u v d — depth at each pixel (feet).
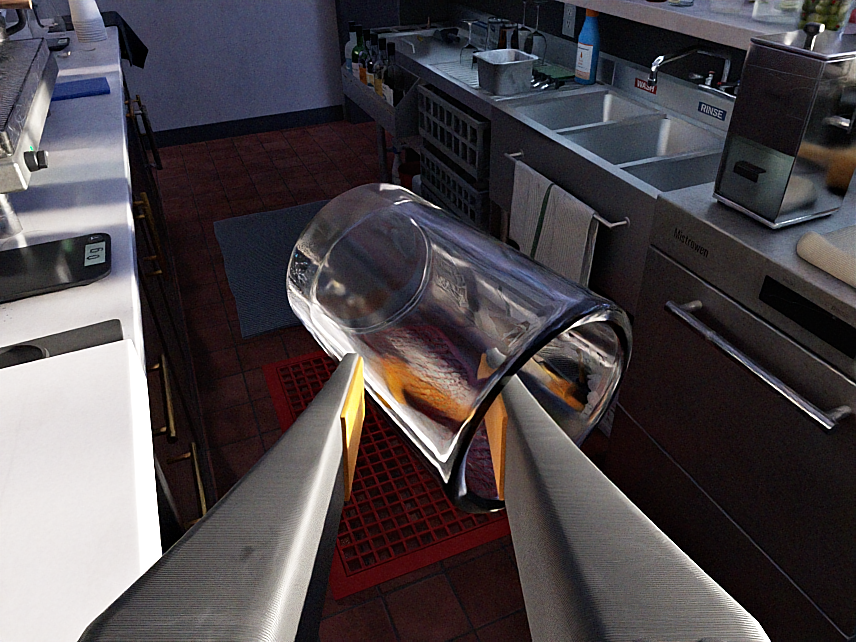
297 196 10.565
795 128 3.064
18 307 2.426
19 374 1.313
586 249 5.038
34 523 1.004
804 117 3.006
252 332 7.370
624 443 4.787
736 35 4.105
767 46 3.100
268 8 12.097
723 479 3.852
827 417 2.855
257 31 12.233
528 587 0.345
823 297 2.910
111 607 0.252
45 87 3.773
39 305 2.434
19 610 0.883
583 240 4.980
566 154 5.210
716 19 4.274
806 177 3.211
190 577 0.269
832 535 3.188
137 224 5.035
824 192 3.335
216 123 12.819
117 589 0.907
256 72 12.620
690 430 4.030
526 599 0.352
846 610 3.217
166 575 0.270
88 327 2.272
